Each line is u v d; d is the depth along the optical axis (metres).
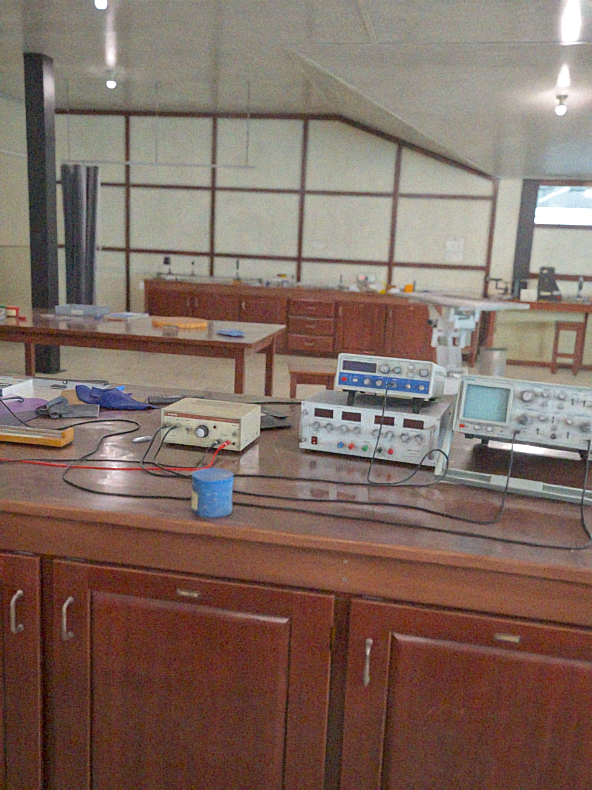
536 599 1.428
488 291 9.547
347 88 7.123
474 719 1.483
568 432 1.770
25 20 5.943
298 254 9.905
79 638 1.623
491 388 1.861
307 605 1.506
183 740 1.620
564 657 1.428
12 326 5.038
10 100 9.463
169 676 1.597
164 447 2.029
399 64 6.416
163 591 1.563
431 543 1.463
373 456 1.840
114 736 1.652
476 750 1.494
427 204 9.500
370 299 9.155
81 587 1.598
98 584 1.589
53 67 7.233
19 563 1.616
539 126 7.542
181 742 1.622
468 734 1.491
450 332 7.353
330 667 1.527
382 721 1.523
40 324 5.153
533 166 8.761
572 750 1.456
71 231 8.420
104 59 7.123
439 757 1.513
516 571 1.406
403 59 6.318
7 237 9.619
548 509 1.688
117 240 10.371
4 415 2.281
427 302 7.454
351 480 1.823
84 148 10.213
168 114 9.885
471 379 1.876
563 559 1.420
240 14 5.458
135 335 4.883
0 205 9.417
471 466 1.988
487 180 9.312
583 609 1.415
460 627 1.454
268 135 9.713
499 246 9.420
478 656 1.457
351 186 9.635
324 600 1.497
